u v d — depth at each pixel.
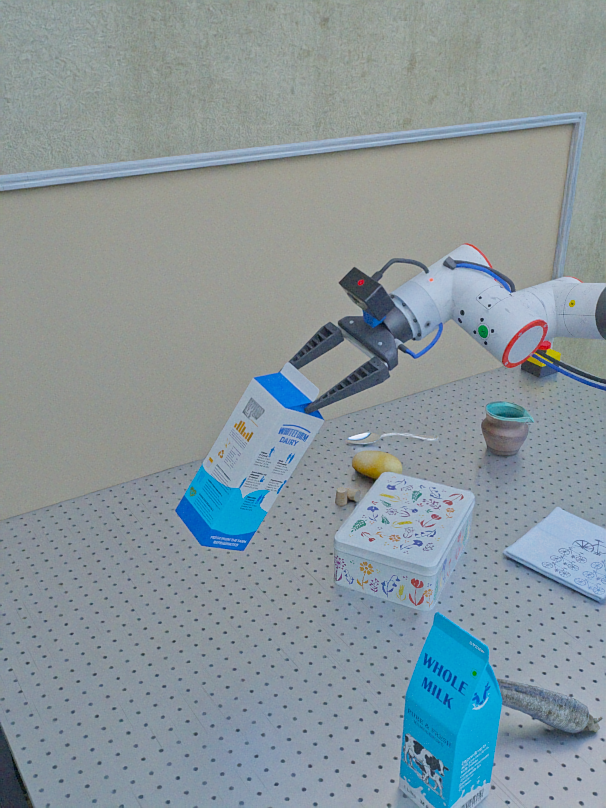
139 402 1.635
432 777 0.988
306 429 1.137
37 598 1.374
